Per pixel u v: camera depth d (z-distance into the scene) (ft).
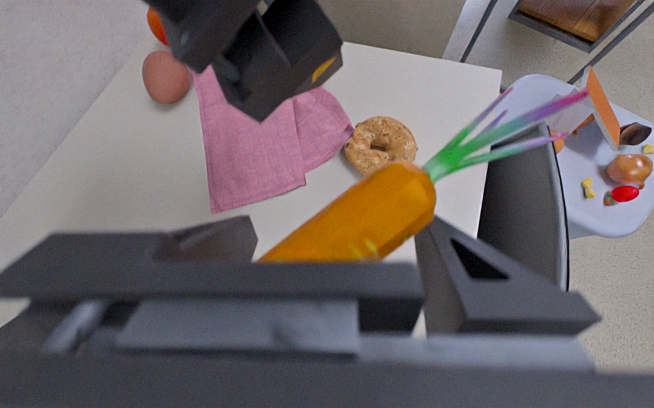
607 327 2.856
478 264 0.247
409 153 0.922
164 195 1.040
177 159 1.098
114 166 1.108
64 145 1.169
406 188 0.253
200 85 1.207
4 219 1.053
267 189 1.007
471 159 0.286
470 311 0.195
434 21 1.662
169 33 0.242
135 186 1.065
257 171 1.030
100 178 1.091
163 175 1.074
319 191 0.998
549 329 0.199
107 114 1.217
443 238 0.265
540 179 0.831
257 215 0.980
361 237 0.258
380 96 1.141
